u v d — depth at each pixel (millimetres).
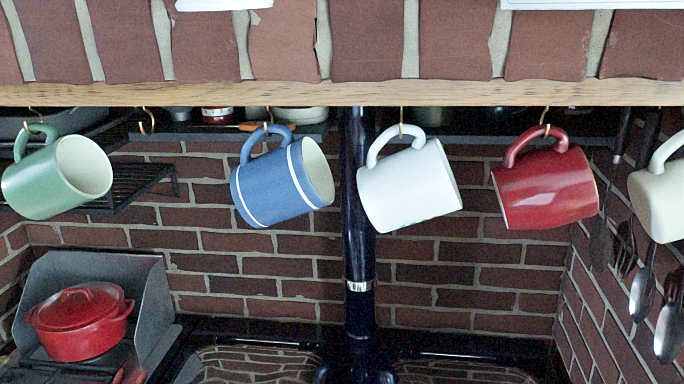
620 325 920
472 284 1296
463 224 1226
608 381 961
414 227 1250
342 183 1110
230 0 332
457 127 985
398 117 1075
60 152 608
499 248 1240
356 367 1236
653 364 788
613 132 916
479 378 1119
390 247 1284
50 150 549
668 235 471
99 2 437
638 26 382
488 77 413
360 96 475
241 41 435
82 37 456
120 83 466
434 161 483
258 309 1435
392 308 1368
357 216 1123
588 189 462
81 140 596
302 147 560
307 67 433
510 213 487
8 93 531
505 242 1233
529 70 406
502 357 1196
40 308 1268
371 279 1205
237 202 526
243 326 1402
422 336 1335
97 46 454
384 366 1198
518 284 1272
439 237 1255
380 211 503
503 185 489
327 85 475
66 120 1033
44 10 447
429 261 1288
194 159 1263
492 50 408
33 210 575
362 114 1026
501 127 974
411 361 1188
